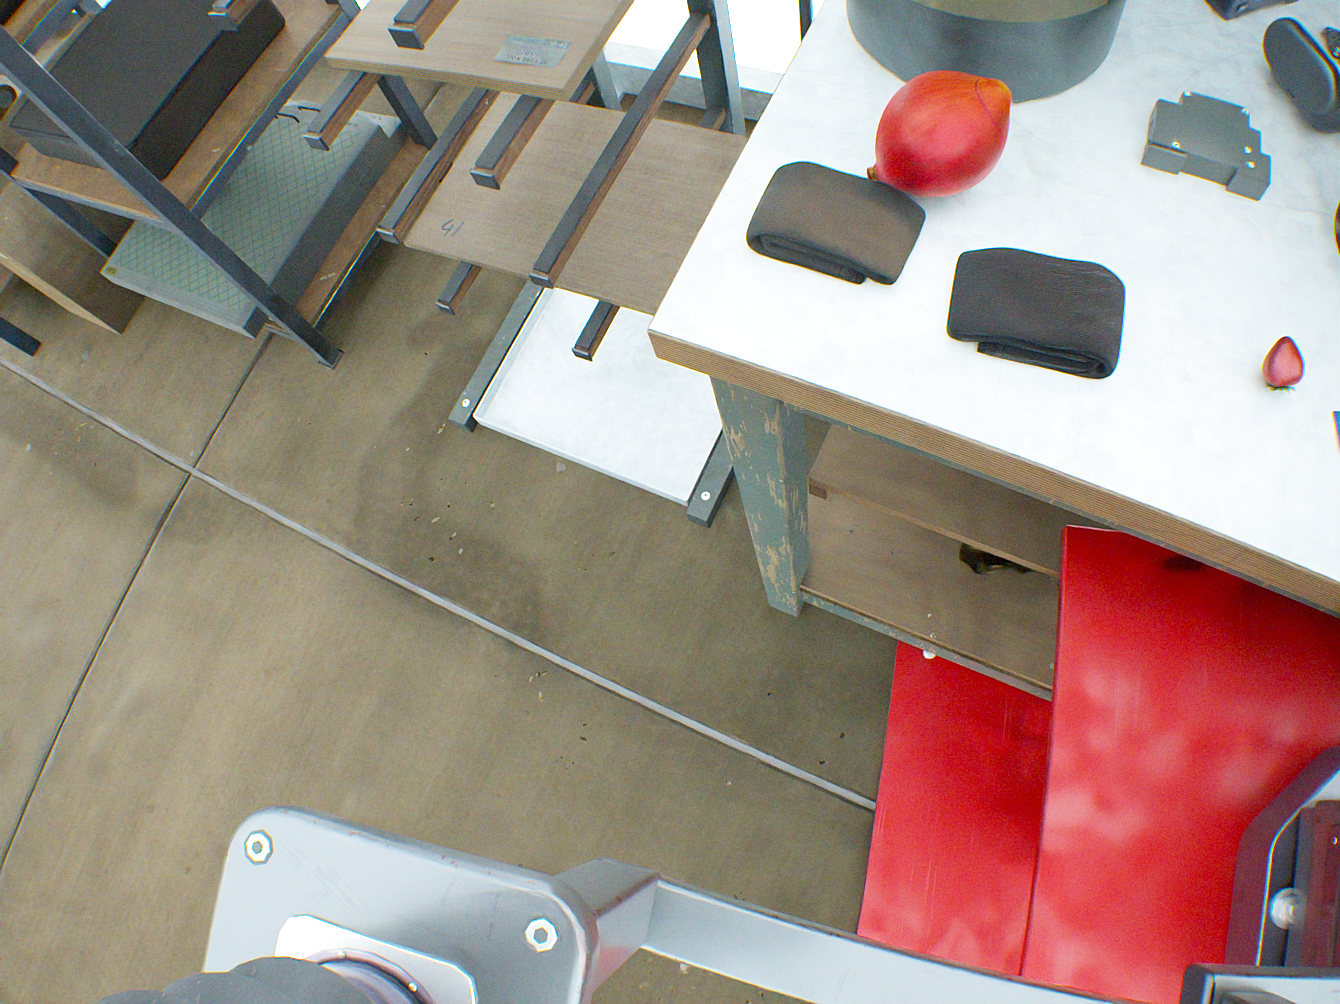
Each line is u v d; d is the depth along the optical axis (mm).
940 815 1126
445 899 105
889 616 1076
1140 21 489
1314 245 413
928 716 1176
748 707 1244
